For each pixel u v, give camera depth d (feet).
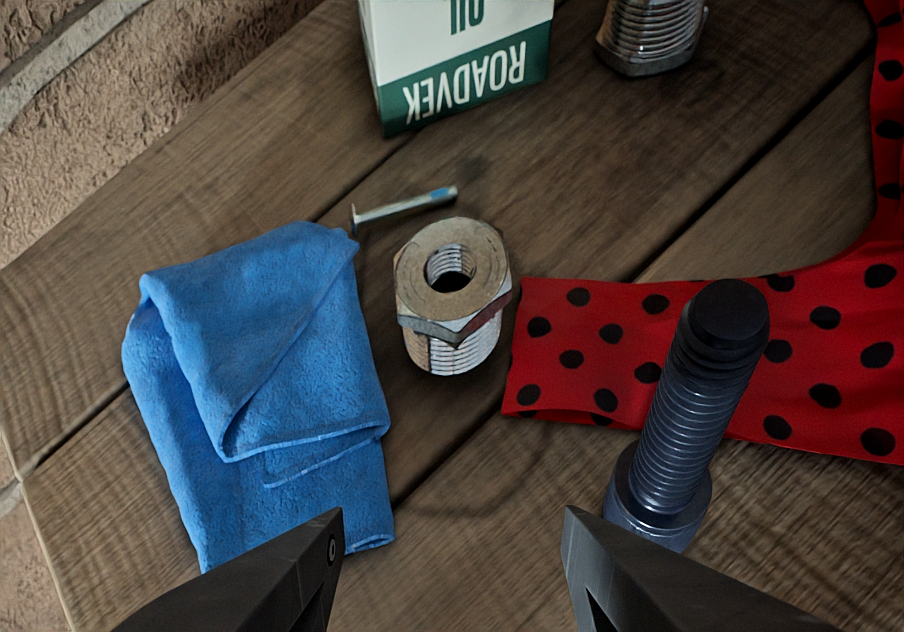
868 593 0.579
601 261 0.808
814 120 0.809
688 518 0.585
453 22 0.899
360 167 1.007
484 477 0.729
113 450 0.900
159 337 0.900
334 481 0.758
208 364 0.836
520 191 0.894
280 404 0.800
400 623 0.685
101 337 1.006
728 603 0.279
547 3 0.894
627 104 0.908
